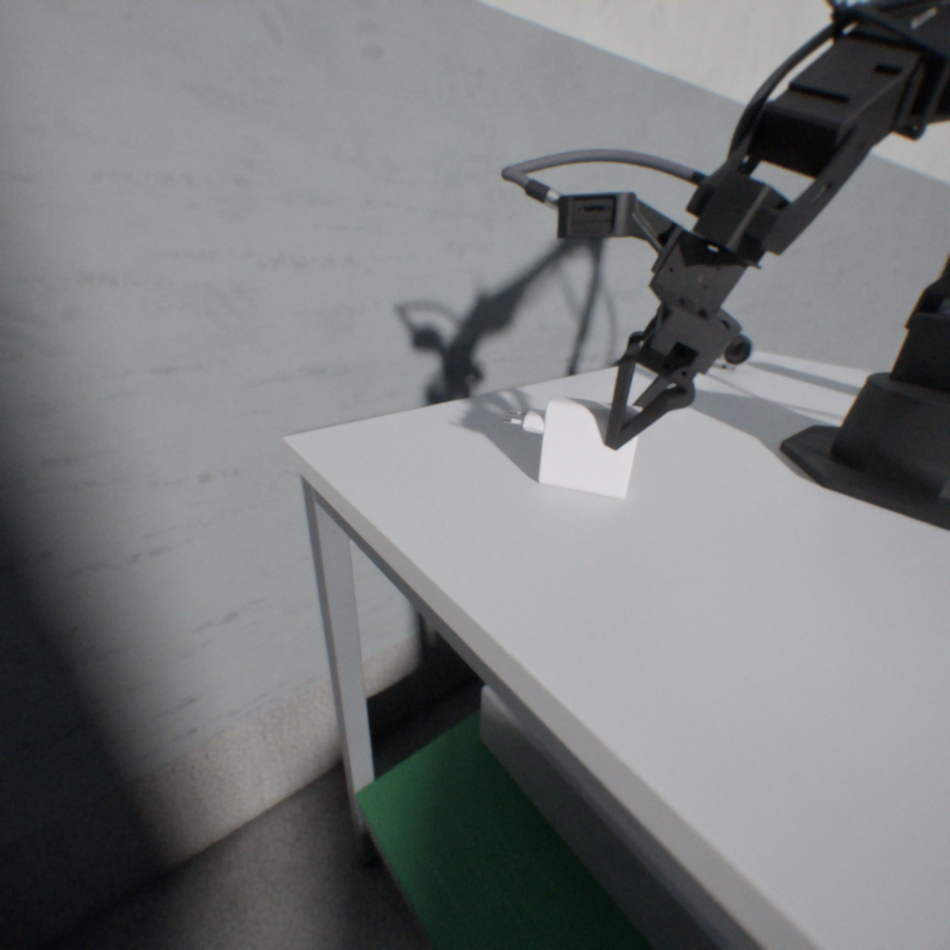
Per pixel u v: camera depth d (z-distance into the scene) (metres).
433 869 0.630
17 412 0.472
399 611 0.919
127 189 0.461
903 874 0.160
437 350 0.751
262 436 0.631
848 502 0.394
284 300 0.585
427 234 0.668
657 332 0.278
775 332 1.517
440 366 0.766
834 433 0.513
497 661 0.255
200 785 0.780
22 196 0.421
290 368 0.620
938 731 0.209
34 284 0.446
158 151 0.464
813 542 0.339
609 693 0.221
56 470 0.508
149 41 0.433
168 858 0.795
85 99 0.422
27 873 0.653
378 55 0.550
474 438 0.495
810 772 0.191
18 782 0.602
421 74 0.586
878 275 1.933
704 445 0.496
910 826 0.174
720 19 0.863
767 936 0.159
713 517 0.366
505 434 0.508
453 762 0.759
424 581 0.302
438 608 0.296
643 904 0.558
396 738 1.030
